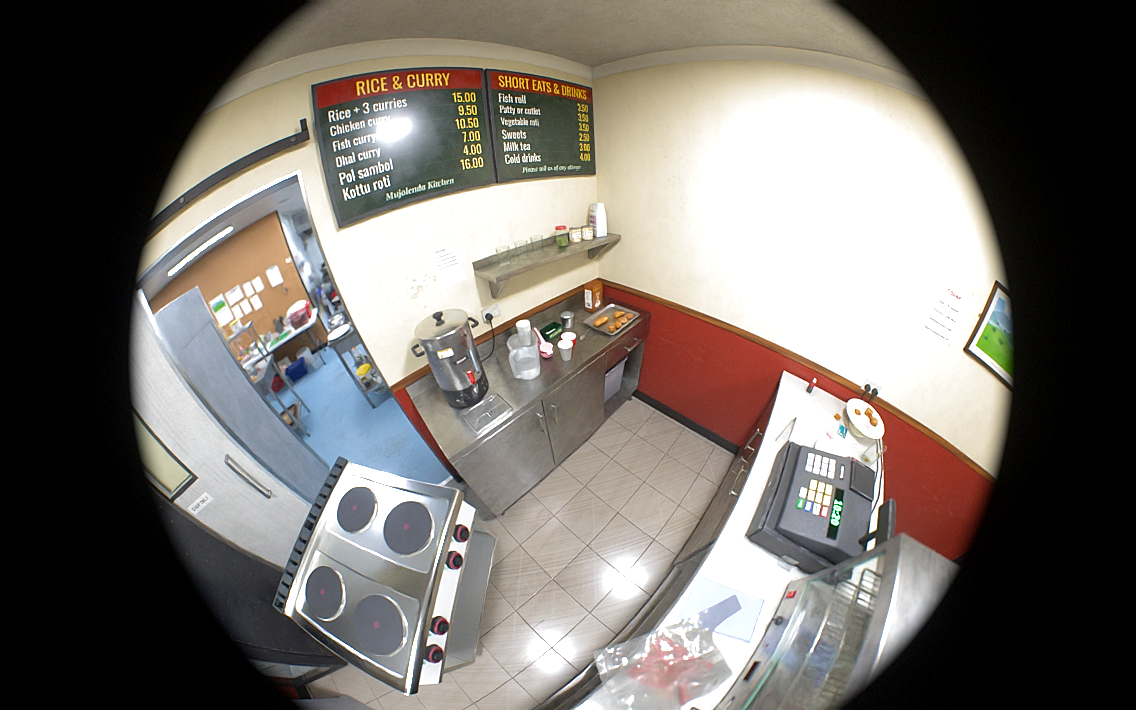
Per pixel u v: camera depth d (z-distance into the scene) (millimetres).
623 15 468
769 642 323
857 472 525
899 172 369
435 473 1824
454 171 910
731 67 625
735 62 595
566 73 981
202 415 373
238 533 486
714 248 1254
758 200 950
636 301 1848
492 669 777
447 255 1105
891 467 794
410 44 453
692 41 581
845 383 962
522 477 1441
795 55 386
